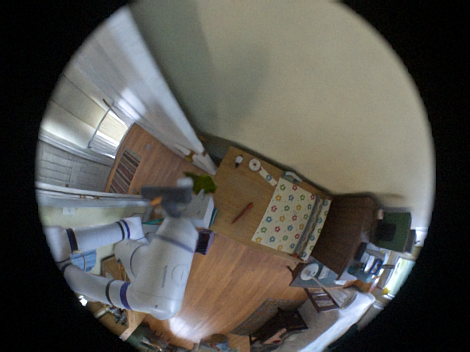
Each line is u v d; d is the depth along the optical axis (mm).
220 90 353
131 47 53
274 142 527
